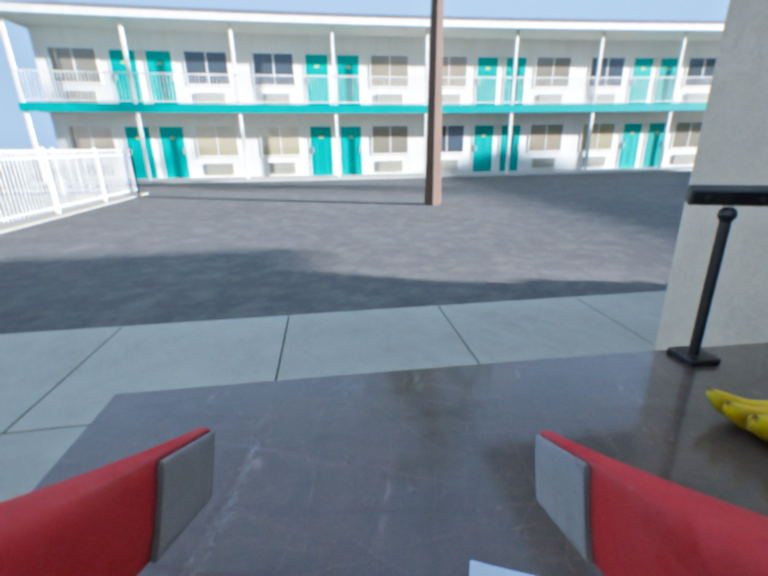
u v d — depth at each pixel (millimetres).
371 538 452
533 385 732
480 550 438
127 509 66
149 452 77
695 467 547
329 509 488
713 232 1275
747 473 537
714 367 785
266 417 654
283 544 447
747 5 1147
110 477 64
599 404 677
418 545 444
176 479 79
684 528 54
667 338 1470
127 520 66
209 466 95
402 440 599
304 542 449
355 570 419
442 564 424
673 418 642
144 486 71
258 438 608
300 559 431
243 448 588
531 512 481
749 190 699
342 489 516
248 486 523
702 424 629
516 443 591
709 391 620
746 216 1175
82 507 57
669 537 56
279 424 638
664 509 58
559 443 90
